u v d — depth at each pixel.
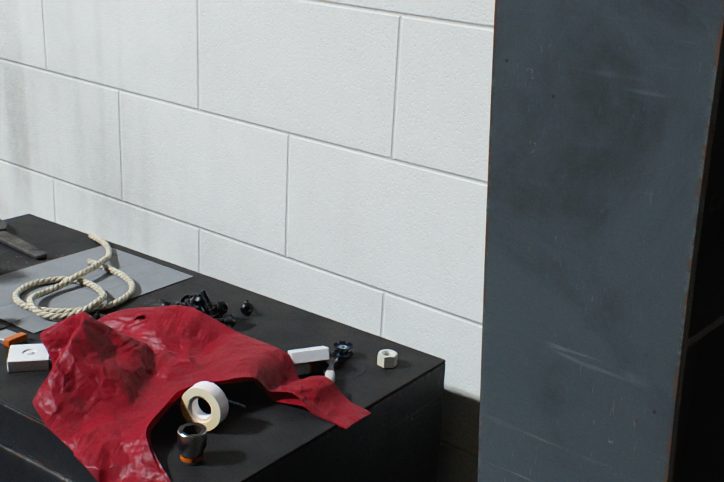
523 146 0.963
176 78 1.799
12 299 1.578
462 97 1.446
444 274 1.534
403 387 1.384
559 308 0.996
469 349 1.537
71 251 1.781
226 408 1.237
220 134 1.763
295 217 1.698
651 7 0.848
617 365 0.976
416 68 1.483
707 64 0.834
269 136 1.693
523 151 0.965
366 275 1.630
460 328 1.538
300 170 1.667
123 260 1.750
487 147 1.439
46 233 1.858
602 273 0.954
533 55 0.927
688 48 0.840
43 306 1.559
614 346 0.971
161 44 1.803
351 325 1.674
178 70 1.791
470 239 1.491
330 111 1.600
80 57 1.946
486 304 1.050
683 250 0.897
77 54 1.950
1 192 2.209
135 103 1.881
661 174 0.887
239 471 1.167
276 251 1.743
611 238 0.936
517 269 1.012
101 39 1.898
